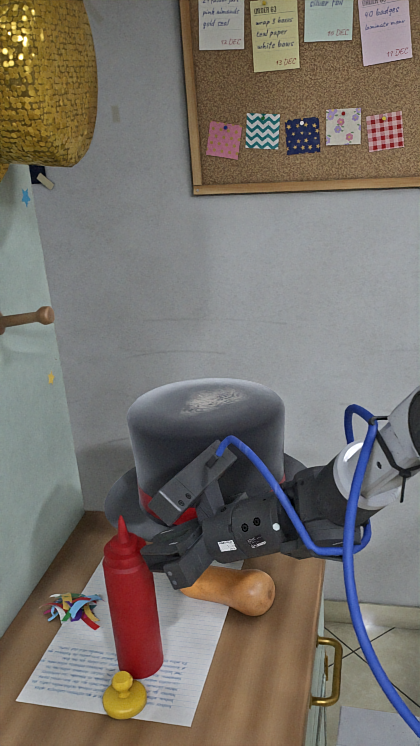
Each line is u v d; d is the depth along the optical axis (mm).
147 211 1770
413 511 1929
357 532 646
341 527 637
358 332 1774
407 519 1942
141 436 875
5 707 828
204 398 928
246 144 1650
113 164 1744
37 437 1025
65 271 1878
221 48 1584
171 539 764
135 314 1882
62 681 857
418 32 1495
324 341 1801
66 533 1125
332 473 597
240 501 718
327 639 1028
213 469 741
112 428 2030
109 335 1921
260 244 1742
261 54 1572
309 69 1565
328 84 1568
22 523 985
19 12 683
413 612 2040
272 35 1553
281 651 877
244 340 1845
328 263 1725
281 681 834
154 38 1615
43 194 1810
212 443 773
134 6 1599
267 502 686
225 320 1835
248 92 1609
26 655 903
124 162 1736
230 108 1630
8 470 946
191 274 1808
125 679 803
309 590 977
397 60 1522
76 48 782
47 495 1059
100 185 1770
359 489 504
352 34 1522
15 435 963
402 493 515
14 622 961
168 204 1752
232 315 1826
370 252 1694
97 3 1613
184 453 849
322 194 1667
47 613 973
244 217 1725
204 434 842
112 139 1721
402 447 511
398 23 1495
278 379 1866
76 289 1891
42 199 1816
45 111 724
